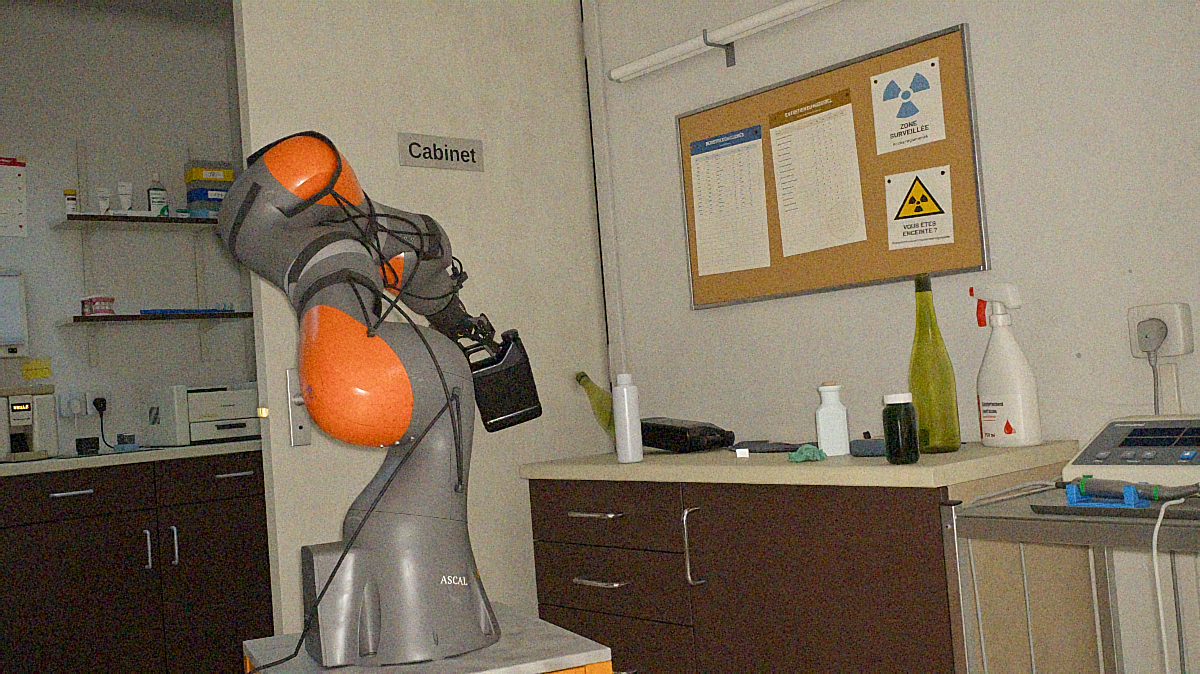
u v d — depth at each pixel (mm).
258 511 3933
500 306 2652
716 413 2593
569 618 2367
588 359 2816
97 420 4125
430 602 1535
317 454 2319
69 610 3529
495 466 2606
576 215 2829
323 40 2406
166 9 4257
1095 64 1914
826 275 2333
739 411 2541
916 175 2166
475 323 2332
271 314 2278
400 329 1598
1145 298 1864
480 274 2622
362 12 2474
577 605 2346
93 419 4117
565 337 2773
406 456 1536
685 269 2653
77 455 3863
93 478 3604
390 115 2499
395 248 2069
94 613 3574
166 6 4226
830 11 2319
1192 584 1812
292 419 2284
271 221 1790
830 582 1857
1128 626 1903
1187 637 1820
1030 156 2006
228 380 4441
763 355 2483
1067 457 1928
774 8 2347
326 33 2412
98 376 4140
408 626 1518
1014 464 1824
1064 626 1878
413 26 2558
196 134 4441
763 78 2458
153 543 3703
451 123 2604
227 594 3842
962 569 1536
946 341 2143
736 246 2515
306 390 1558
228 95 4531
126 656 3623
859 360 2293
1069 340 1963
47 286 4056
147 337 4261
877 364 2261
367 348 1552
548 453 2709
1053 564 1873
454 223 2587
